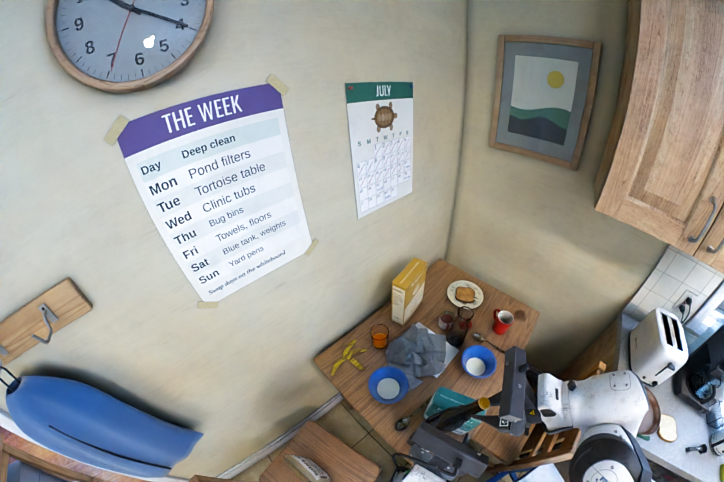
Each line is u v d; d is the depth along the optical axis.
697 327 0.426
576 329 0.978
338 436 1.157
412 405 0.737
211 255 0.492
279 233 0.611
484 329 0.984
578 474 0.151
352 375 0.853
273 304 0.691
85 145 0.219
